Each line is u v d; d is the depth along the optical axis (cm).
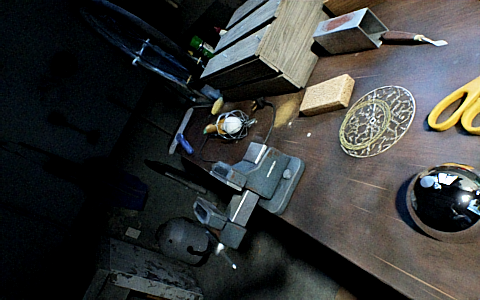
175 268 247.1
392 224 37.3
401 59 48.9
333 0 65.9
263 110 84.6
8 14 198.2
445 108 38.5
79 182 223.1
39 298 227.6
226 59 83.0
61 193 224.8
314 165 55.1
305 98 63.1
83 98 222.6
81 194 230.5
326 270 144.4
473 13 41.5
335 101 54.3
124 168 240.9
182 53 105.9
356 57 59.4
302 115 66.4
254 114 88.6
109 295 199.6
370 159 44.9
